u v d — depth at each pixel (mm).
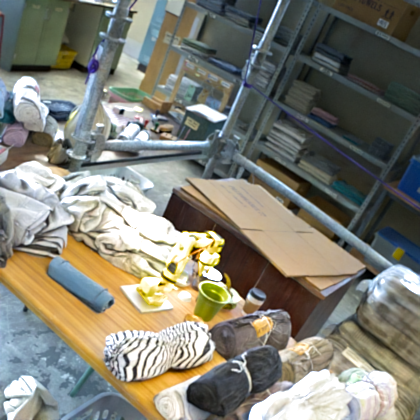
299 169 4521
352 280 2443
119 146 2510
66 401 2490
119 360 1477
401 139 4218
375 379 1600
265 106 4916
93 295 1714
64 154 2480
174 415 1468
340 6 3744
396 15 3506
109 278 1886
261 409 1305
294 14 4362
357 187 4647
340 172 4698
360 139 4200
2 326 2709
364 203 4242
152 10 7606
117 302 1800
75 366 2667
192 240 1710
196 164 5269
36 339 2718
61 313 1671
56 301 1706
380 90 3893
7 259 1747
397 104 3809
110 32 2001
